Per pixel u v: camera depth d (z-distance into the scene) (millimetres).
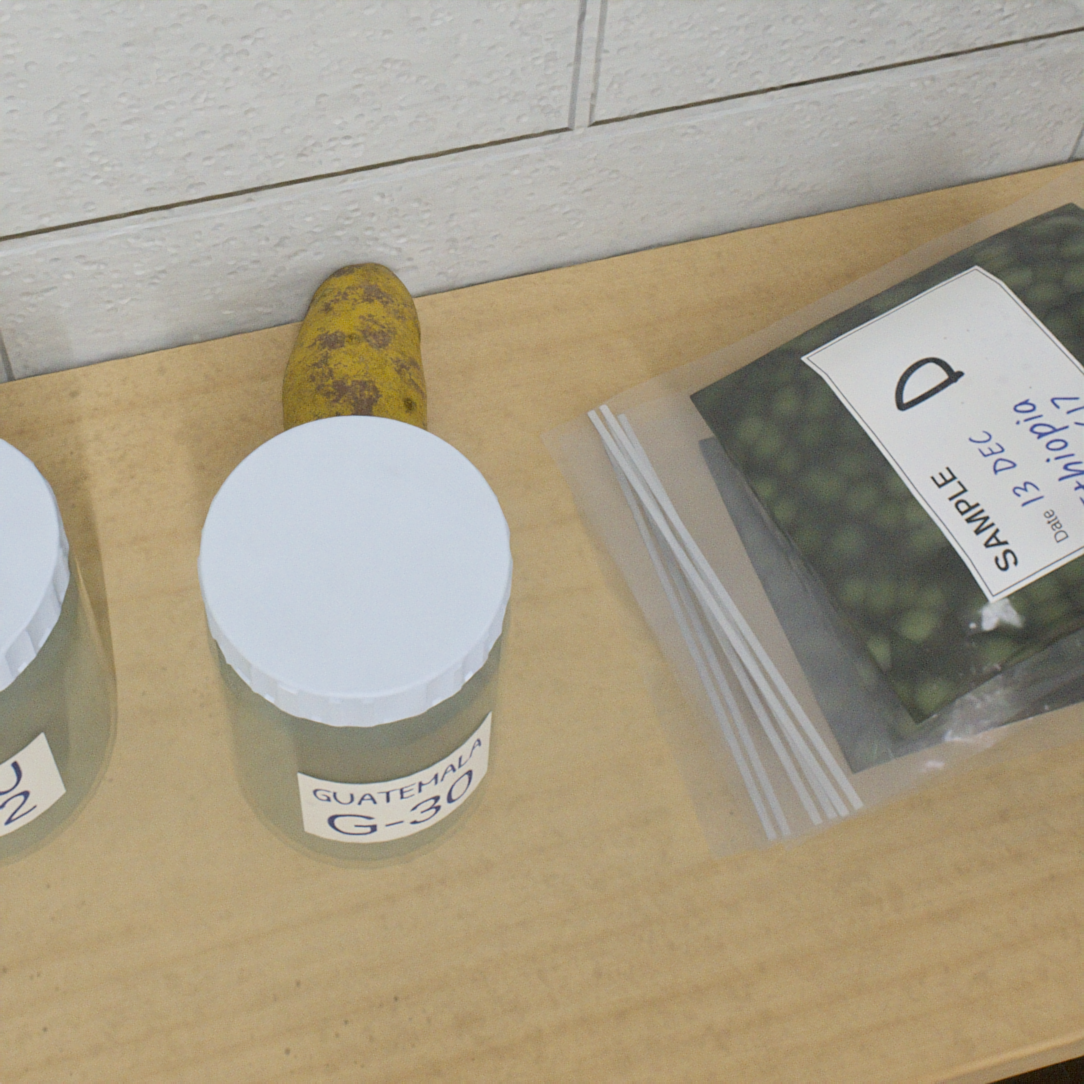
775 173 556
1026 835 413
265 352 535
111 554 482
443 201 525
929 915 400
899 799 421
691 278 551
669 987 390
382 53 472
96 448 510
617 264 557
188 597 471
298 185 504
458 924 403
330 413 476
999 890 404
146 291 522
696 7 489
